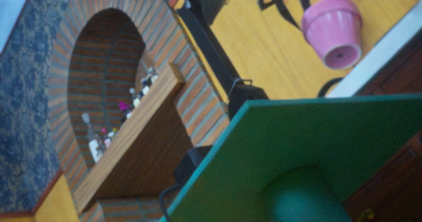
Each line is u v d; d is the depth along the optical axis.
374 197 1.185
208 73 2.213
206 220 0.999
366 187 1.200
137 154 2.550
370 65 1.189
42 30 3.326
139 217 2.786
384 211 1.166
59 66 3.074
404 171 1.137
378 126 0.966
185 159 0.932
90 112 3.053
